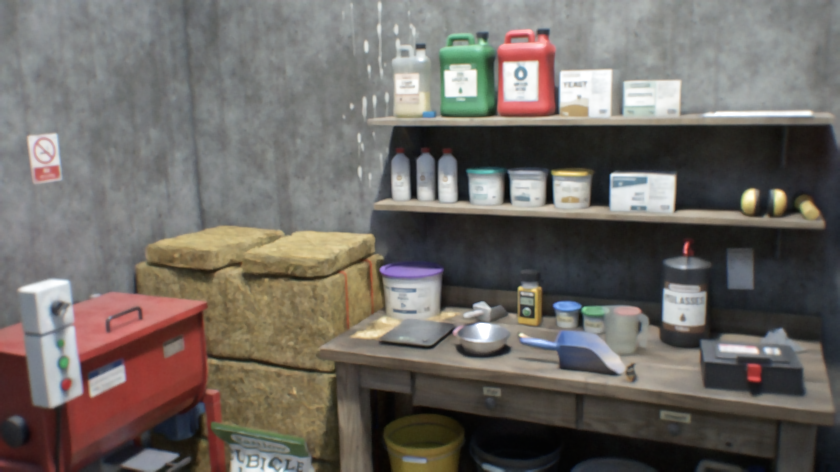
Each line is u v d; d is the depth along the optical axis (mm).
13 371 2283
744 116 2322
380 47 3000
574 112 2574
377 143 3083
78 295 2883
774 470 2594
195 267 2946
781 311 2611
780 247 2570
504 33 2801
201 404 3029
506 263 2965
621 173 2586
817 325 2553
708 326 2536
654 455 2879
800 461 2117
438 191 3019
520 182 2696
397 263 3043
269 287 2850
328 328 2784
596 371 2331
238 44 3250
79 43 2825
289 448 2672
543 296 2906
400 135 3038
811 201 2437
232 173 3386
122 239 3070
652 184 2522
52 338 2060
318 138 3184
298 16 3114
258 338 2915
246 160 3344
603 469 2691
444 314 2950
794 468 2127
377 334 2732
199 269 2955
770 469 2632
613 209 2580
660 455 2870
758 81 2506
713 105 2572
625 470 2680
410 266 3016
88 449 2339
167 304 2724
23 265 2657
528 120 2580
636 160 2703
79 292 2886
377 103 3050
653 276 2756
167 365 2619
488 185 2749
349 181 3165
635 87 2476
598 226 2799
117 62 2997
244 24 3220
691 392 2168
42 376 2057
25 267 2665
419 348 2585
